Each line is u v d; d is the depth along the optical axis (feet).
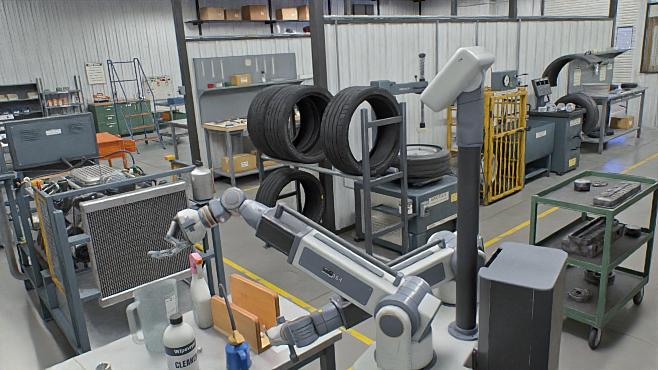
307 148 14.502
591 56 22.109
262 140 13.796
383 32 16.230
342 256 3.790
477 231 3.806
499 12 57.048
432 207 13.965
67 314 10.449
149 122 41.608
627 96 26.219
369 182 11.492
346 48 15.282
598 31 27.040
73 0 38.240
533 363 3.459
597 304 9.923
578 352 9.496
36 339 11.078
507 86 17.883
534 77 23.267
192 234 4.119
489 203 18.488
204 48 22.930
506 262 3.689
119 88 41.562
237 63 23.987
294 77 26.363
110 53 40.638
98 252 8.707
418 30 17.313
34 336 11.207
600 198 9.229
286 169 15.041
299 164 13.423
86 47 39.341
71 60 38.847
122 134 40.371
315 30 14.362
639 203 17.582
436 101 3.356
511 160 19.831
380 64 16.364
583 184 10.116
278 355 5.033
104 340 9.381
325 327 4.030
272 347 5.175
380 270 3.791
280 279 13.315
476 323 4.086
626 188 9.733
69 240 8.292
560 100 22.911
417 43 17.433
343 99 11.402
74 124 13.653
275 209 4.126
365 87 11.528
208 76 23.099
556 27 23.954
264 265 14.261
